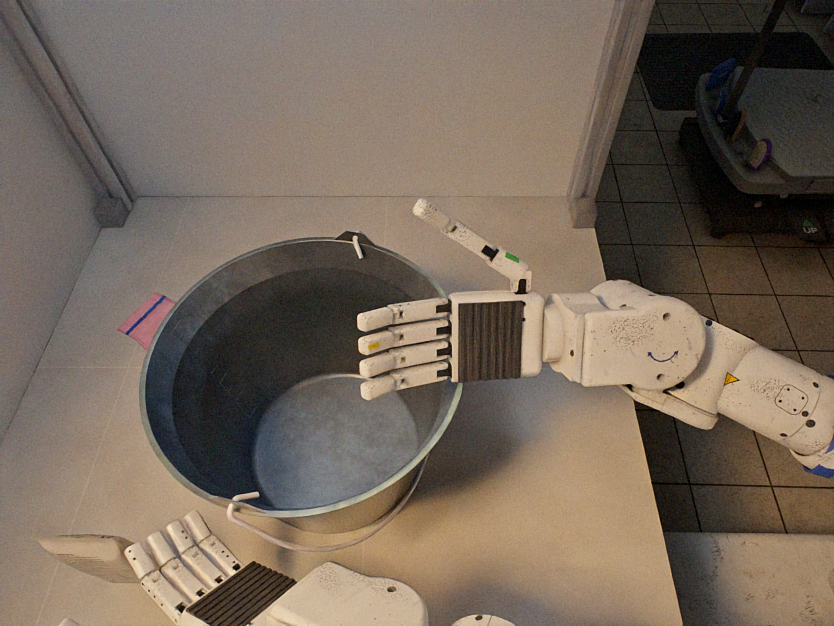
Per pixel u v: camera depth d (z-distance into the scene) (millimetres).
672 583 674
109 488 745
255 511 489
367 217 1028
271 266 681
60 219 906
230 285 664
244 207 1046
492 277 946
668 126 2318
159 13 791
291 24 802
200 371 657
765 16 2813
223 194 1058
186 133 951
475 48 828
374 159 990
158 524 718
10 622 656
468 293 523
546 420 796
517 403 812
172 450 542
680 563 1002
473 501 732
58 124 891
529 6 779
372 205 1046
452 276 947
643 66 2559
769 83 1971
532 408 807
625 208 2048
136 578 611
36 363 852
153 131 948
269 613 432
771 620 950
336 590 436
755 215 1876
